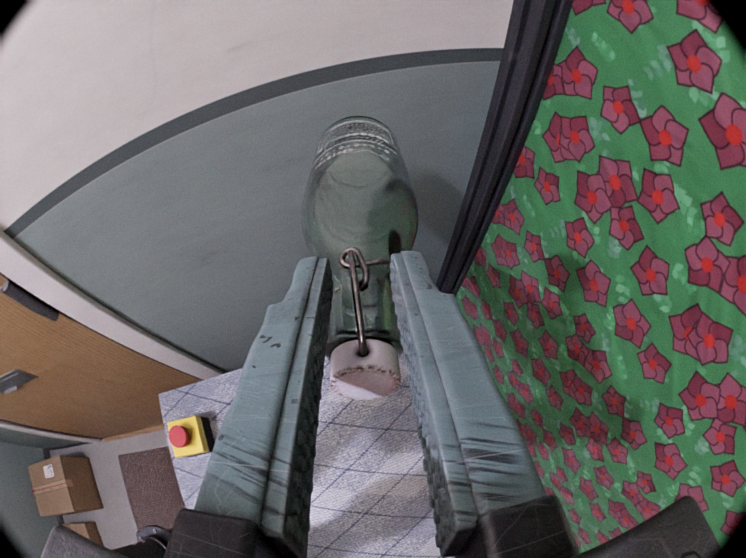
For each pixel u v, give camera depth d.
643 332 0.184
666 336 0.160
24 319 0.311
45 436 0.825
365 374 0.103
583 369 0.269
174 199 0.299
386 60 0.253
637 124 0.136
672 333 0.154
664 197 0.137
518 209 0.306
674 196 0.129
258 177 0.325
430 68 0.273
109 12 0.116
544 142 0.231
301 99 0.263
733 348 0.101
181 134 0.240
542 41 0.157
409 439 0.523
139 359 0.576
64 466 0.856
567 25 0.145
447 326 0.074
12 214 0.187
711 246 0.111
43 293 0.282
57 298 0.304
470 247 0.422
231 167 0.299
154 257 0.356
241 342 0.677
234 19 0.172
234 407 0.054
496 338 0.454
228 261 0.427
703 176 0.103
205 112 0.233
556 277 0.280
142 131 0.217
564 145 0.210
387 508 0.468
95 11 0.108
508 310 0.395
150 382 0.705
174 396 0.559
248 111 0.252
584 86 0.163
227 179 0.309
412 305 0.084
